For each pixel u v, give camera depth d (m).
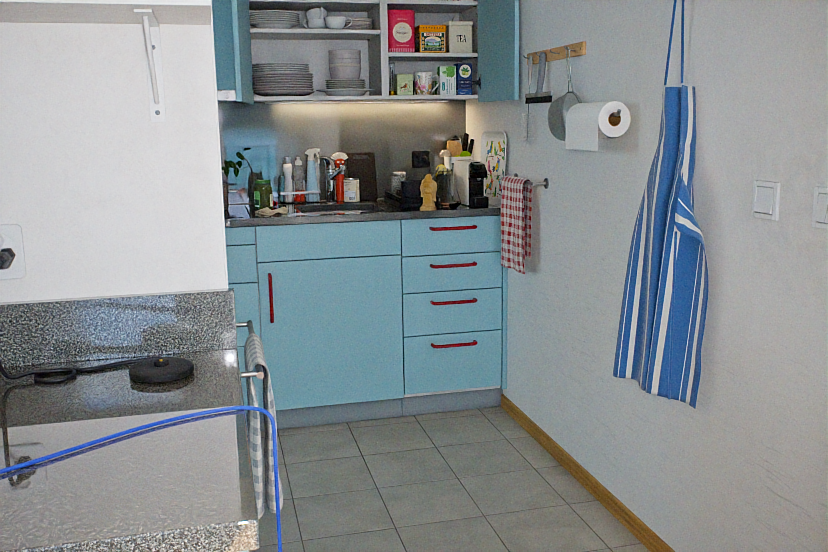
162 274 1.338
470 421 3.557
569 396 3.012
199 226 1.340
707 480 2.171
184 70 1.293
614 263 2.609
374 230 3.400
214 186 1.335
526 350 3.411
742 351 1.992
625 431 2.603
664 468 2.383
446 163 3.963
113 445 0.963
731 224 2.005
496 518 2.688
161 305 1.327
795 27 1.748
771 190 1.842
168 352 1.342
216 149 1.325
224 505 0.807
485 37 3.567
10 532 0.760
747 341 1.971
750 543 2.006
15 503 0.818
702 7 2.069
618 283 2.591
